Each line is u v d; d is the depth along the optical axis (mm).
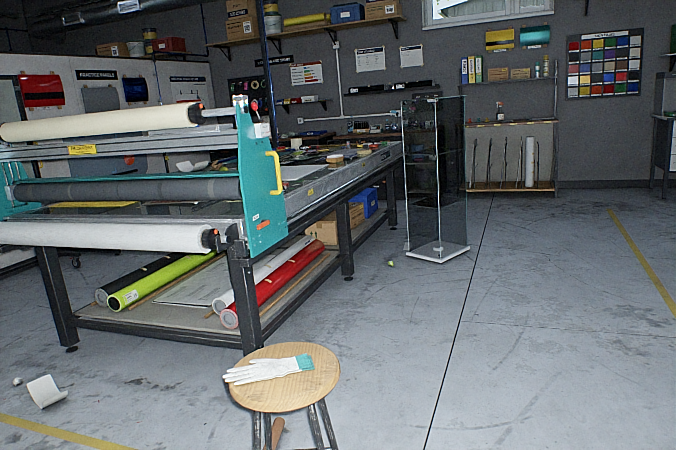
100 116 2171
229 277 3231
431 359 2489
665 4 5192
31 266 4730
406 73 6408
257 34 6709
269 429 1554
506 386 2205
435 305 3112
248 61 7175
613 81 5571
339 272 3860
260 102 7225
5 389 2540
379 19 5934
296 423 2084
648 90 5479
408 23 6221
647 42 5352
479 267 3694
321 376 1329
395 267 3865
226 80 7395
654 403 1985
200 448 1976
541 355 2428
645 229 4219
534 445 1824
